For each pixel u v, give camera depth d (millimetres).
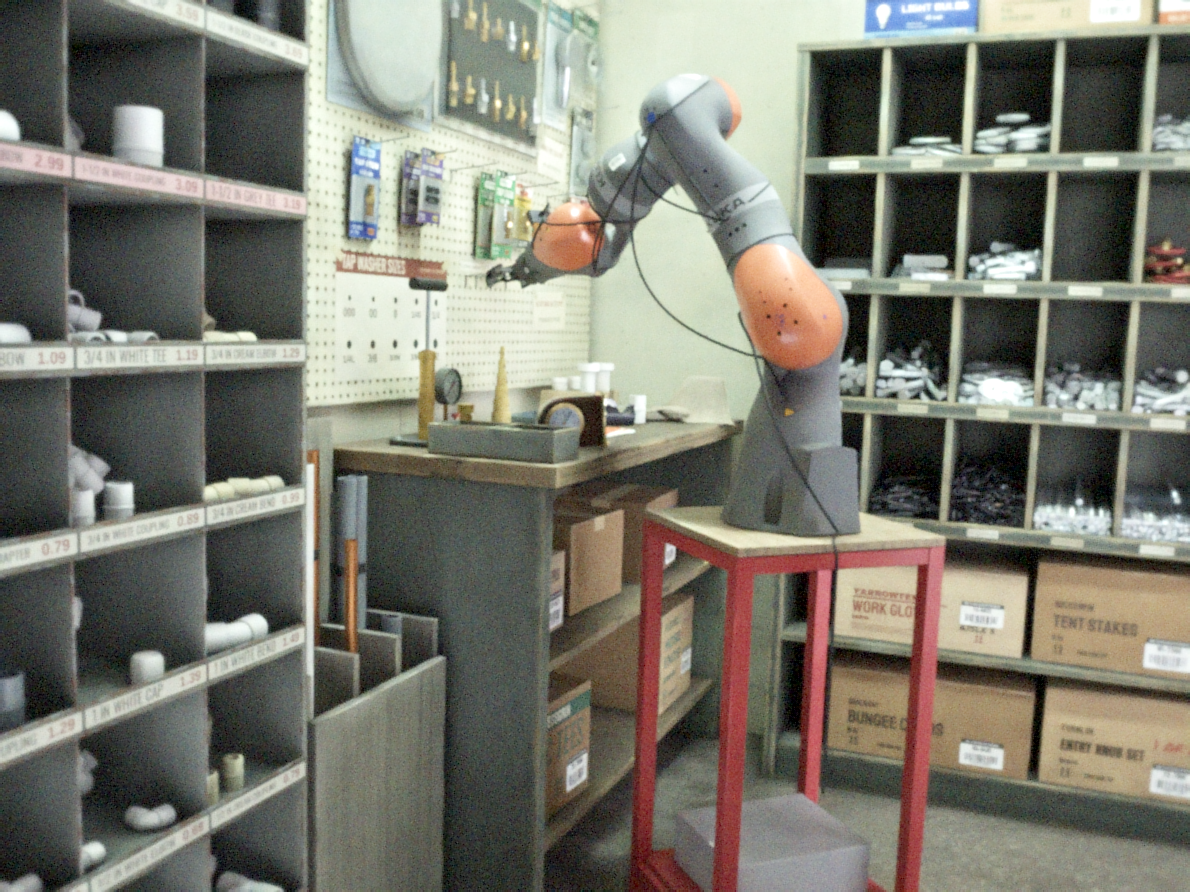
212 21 1378
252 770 1670
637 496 2834
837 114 2990
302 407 1613
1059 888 2373
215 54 1476
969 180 2646
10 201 1229
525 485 1996
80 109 1456
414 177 2312
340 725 1767
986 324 2896
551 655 2135
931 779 2780
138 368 1310
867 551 1859
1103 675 2589
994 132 2644
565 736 2285
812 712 2264
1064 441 2849
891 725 2823
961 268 2632
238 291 1637
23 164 1141
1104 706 2629
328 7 2033
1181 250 2540
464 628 2079
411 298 2370
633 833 2169
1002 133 2668
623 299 3283
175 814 1503
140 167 1289
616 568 2616
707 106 1935
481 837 2106
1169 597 2551
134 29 1350
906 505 2762
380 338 2273
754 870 1929
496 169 2552
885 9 2666
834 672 2869
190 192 1367
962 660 2708
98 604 1521
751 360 3155
